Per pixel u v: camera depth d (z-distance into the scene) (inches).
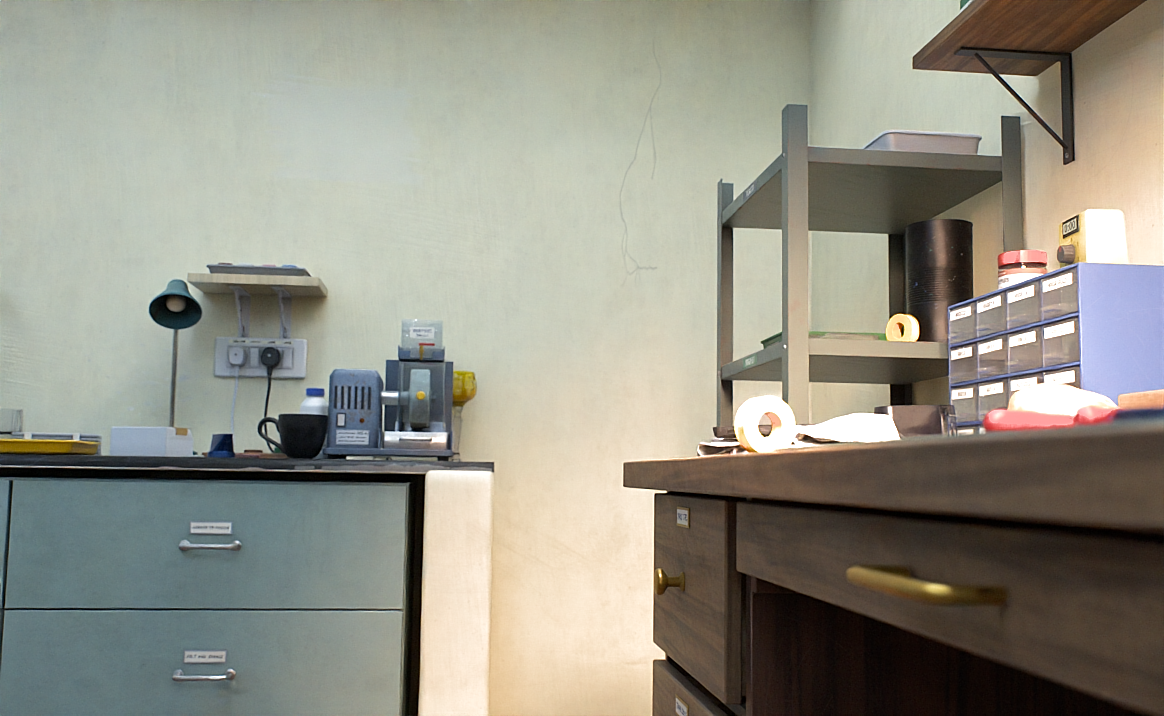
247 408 94.45
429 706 77.00
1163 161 50.57
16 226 93.70
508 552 95.82
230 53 97.13
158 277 94.63
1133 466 13.94
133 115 95.67
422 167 98.12
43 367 92.87
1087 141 56.81
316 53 98.00
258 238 95.90
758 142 101.89
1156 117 51.17
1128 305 46.61
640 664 96.20
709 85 101.87
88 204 94.54
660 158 100.69
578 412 97.65
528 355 97.62
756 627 39.78
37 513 76.22
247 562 77.50
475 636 77.79
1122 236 48.82
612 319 98.78
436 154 98.37
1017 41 56.94
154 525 77.02
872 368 67.45
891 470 21.73
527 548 96.03
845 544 28.07
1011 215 62.66
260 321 95.26
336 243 96.63
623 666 96.02
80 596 76.03
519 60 100.04
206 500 77.58
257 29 97.60
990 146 67.31
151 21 96.61
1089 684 17.15
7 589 75.54
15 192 93.95
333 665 77.51
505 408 96.95
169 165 95.62
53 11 95.73
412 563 90.77
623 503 97.35
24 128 94.53
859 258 89.10
